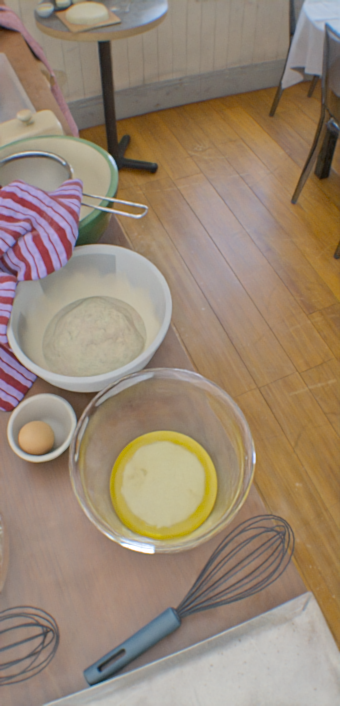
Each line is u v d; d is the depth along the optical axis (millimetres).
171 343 764
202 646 513
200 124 2893
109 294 768
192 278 2168
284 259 2247
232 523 610
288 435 1750
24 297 699
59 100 1588
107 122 2409
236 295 2117
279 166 2662
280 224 2384
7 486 630
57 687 500
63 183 777
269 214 2425
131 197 2481
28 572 570
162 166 2638
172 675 508
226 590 564
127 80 2770
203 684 503
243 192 2520
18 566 573
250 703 492
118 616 545
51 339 719
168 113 2962
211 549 591
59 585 563
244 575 574
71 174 800
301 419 1787
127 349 705
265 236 2332
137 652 503
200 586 567
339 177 2625
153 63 2760
